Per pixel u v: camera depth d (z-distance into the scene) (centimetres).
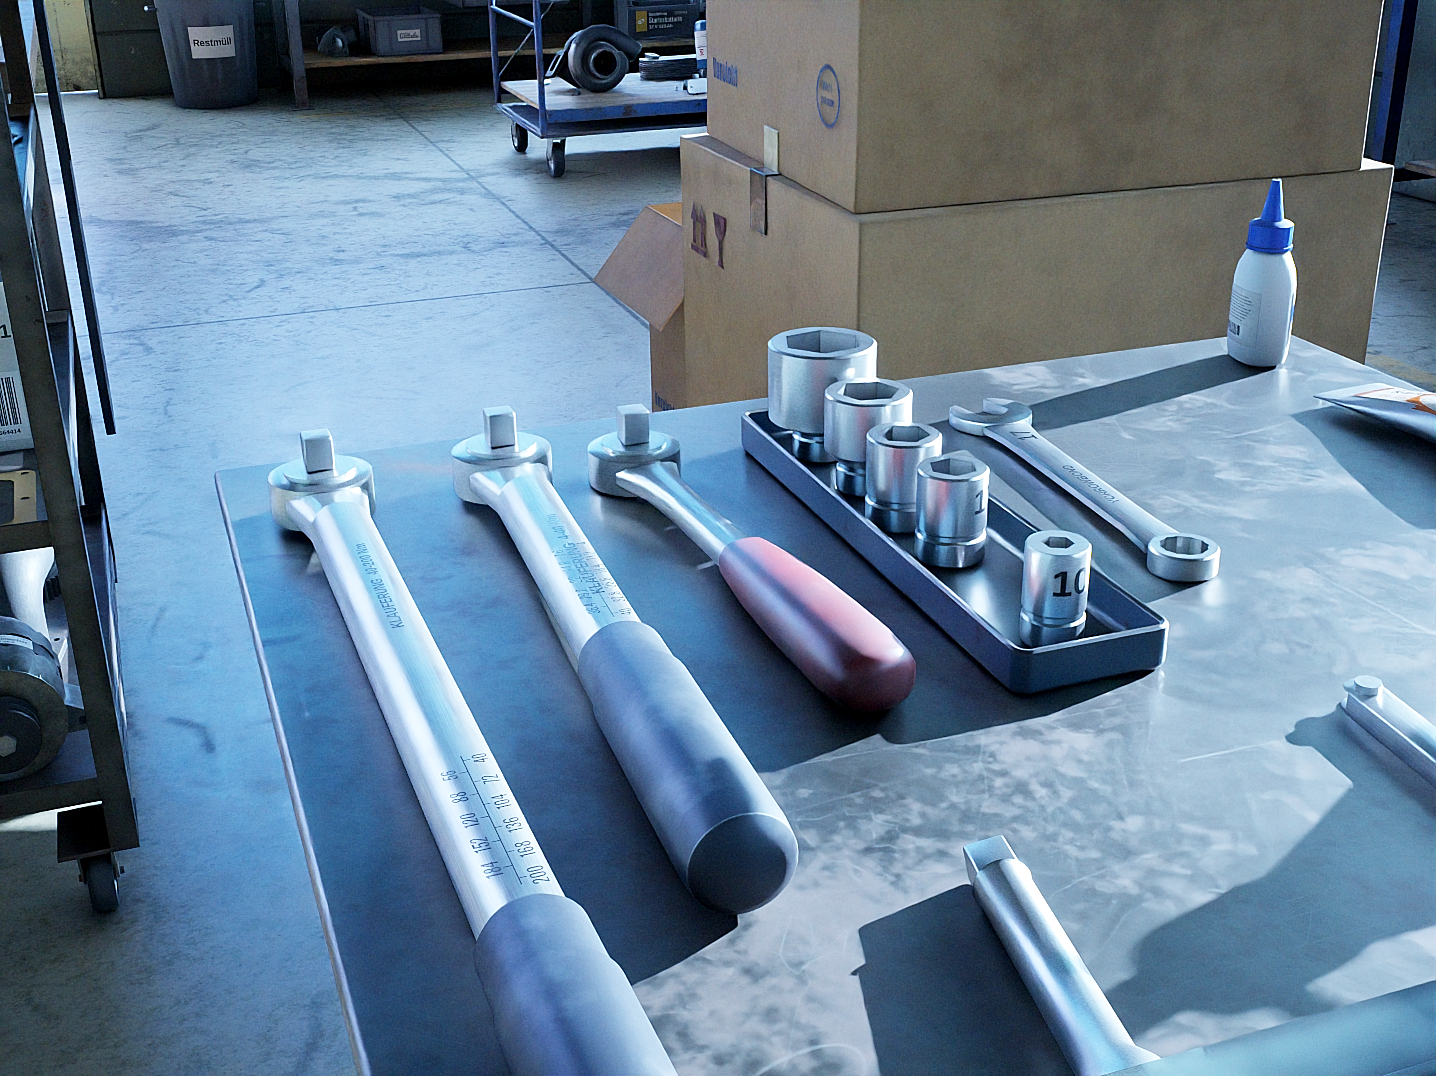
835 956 44.6
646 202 541.9
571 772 53.4
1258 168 191.3
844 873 48.1
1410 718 54.2
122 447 337.4
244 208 541.9
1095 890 47.2
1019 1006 42.7
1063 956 41.7
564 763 53.9
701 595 65.2
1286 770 52.9
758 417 79.9
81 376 241.9
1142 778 52.6
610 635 55.2
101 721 177.2
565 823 50.7
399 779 53.1
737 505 73.6
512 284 450.0
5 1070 169.7
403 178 583.1
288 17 706.6
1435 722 55.5
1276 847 49.0
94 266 474.3
